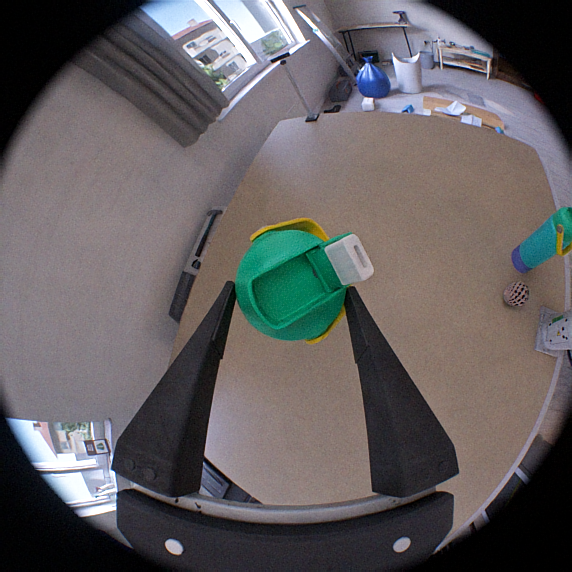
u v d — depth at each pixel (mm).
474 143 387
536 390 175
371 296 466
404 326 411
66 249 556
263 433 484
